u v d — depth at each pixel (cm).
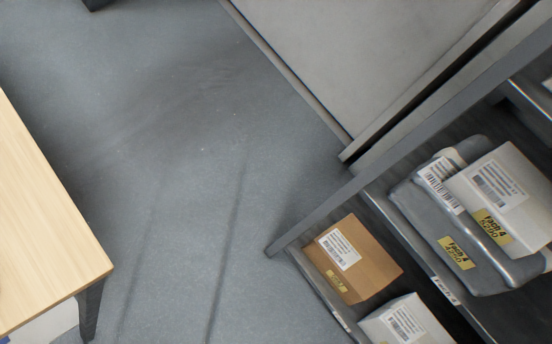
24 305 69.8
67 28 197.2
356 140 165.2
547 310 99.7
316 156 177.1
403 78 148.6
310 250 146.0
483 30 113.7
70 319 134.6
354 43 158.0
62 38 195.5
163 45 194.4
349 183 111.6
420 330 129.7
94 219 168.4
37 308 69.7
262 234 166.6
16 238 73.4
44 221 74.3
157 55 192.6
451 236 97.5
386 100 157.9
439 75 129.5
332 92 176.6
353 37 157.2
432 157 102.4
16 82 188.1
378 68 154.6
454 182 94.6
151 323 156.0
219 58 192.2
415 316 131.0
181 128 181.1
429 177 98.0
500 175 92.6
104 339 154.2
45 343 132.3
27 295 70.3
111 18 199.1
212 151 177.7
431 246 103.6
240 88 187.3
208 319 156.4
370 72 158.0
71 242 73.2
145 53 193.0
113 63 191.3
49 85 187.6
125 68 190.4
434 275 102.9
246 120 182.3
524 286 101.4
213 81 188.4
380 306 142.7
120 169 175.1
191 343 153.8
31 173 77.2
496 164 93.4
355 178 109.1
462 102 79.1
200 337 154.5
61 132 180.4
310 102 185.0
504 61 70.7
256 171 174.9
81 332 141.2
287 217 168.8
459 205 95.8
